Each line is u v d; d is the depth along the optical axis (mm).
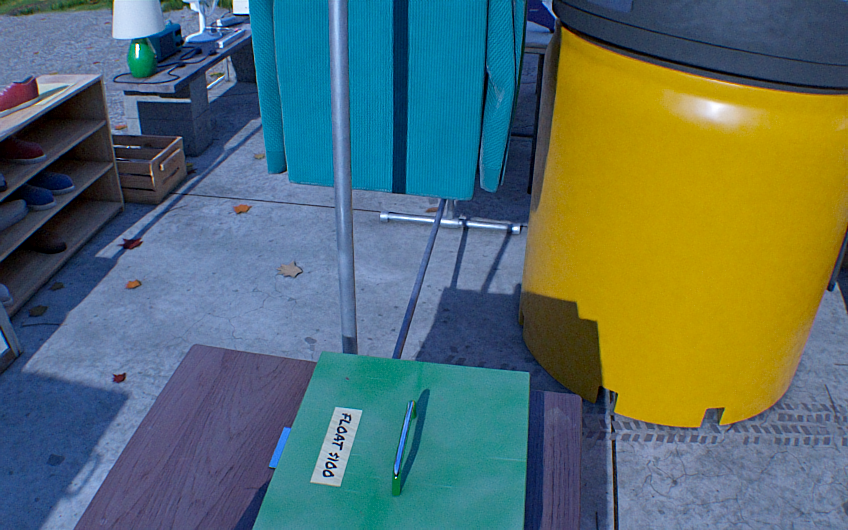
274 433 853
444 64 1205
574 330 1962
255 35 1228
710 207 1574
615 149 1643
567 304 1954
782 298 1706
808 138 1460
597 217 1760
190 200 3034
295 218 2908
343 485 677
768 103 1437
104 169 2757
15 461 1718
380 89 1255
